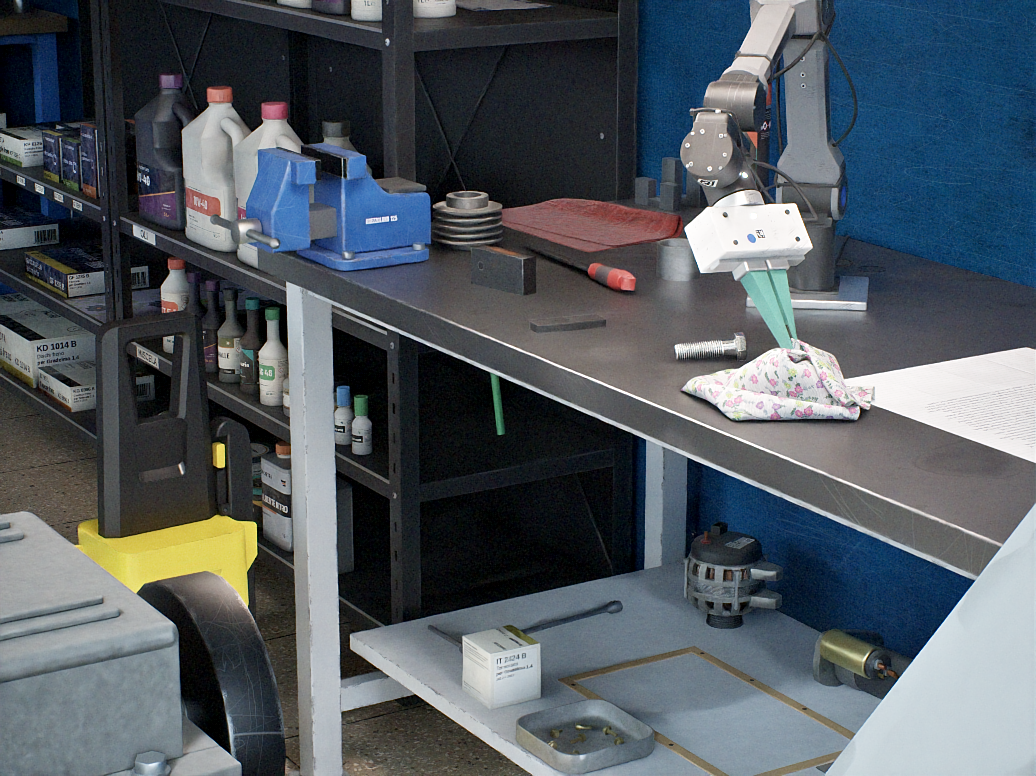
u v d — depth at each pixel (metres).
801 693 3.220
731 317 2.848
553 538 4.165
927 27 3.145
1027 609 0.262
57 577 0.822
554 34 3.632
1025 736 0.250
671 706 3.176
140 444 3.250
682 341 2.731
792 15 2.656
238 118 4.249
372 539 4.217
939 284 3.026
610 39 3.778
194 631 0.841
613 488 3.898
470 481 3.744
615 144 3.809
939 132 3.154
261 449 4.416
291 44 4.733
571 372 2.603
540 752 2.998
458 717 3.176
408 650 3.375
